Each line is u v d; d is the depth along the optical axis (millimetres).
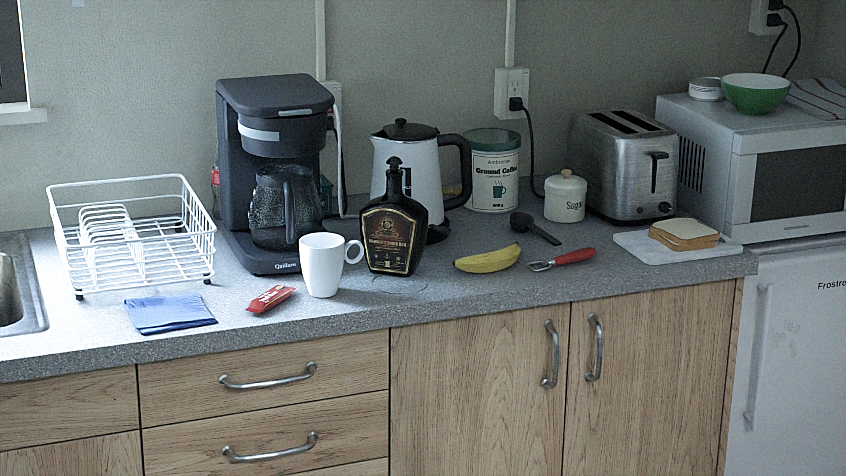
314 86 2482
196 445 2329
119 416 2258
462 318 2436
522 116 2950
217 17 2671
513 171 2788
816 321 2823
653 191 2715
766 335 2729
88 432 2247
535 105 2998
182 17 2646
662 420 2689
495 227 2720
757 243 2820
